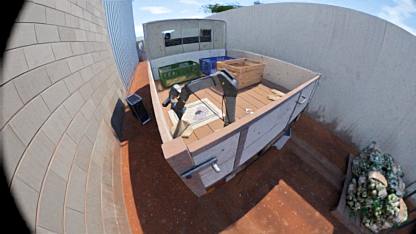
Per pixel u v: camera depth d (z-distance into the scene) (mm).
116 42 2326
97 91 1106
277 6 1643
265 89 1438
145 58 8636
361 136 1115
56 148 252
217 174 479
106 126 1179
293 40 1791
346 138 1413
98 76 1178
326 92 1624
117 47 2424
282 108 540
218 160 398
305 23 1406
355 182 632
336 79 1369
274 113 496
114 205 610
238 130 354
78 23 482
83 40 683
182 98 629
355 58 932
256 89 1426
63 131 365
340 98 1399
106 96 1402
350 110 1267
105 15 1285
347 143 1400
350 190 606
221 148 360
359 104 1087
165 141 292
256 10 2086
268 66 1627
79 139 549
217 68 1455
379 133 774
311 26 1345
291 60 2039
